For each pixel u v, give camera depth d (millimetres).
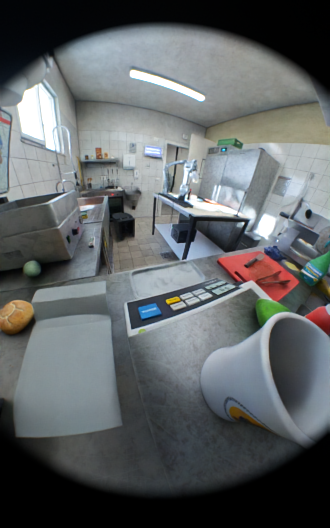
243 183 1469
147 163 2574
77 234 498
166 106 1648
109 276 381
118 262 1770
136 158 2414
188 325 175
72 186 1617
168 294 287
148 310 222
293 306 328
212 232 2335
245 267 470
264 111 1126
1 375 113
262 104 1005
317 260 391
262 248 687
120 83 1016
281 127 1044
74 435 90
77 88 967
